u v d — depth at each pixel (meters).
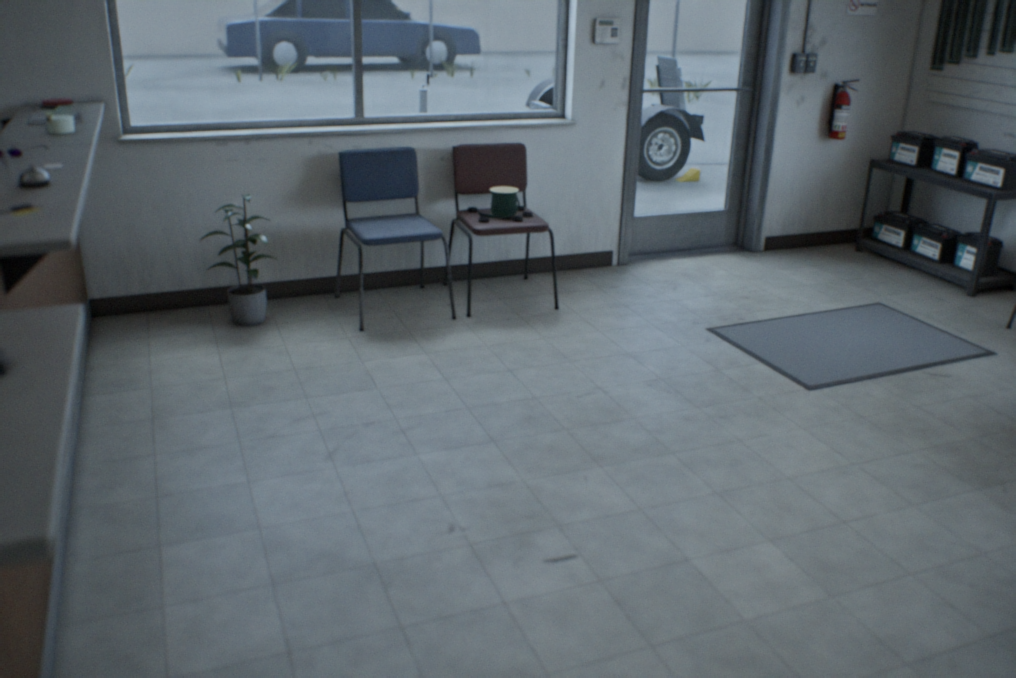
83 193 2.513
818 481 3.241
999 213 5.441
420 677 2.287
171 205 4.528
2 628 1.776
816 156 5.903
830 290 5.278
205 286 4.737
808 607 2.580
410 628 2.459
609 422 3.637
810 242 6.138
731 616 2.537
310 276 4.930
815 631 2.484
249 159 4.590
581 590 2.632
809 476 3.273
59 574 2.554
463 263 5.242
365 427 3.544
